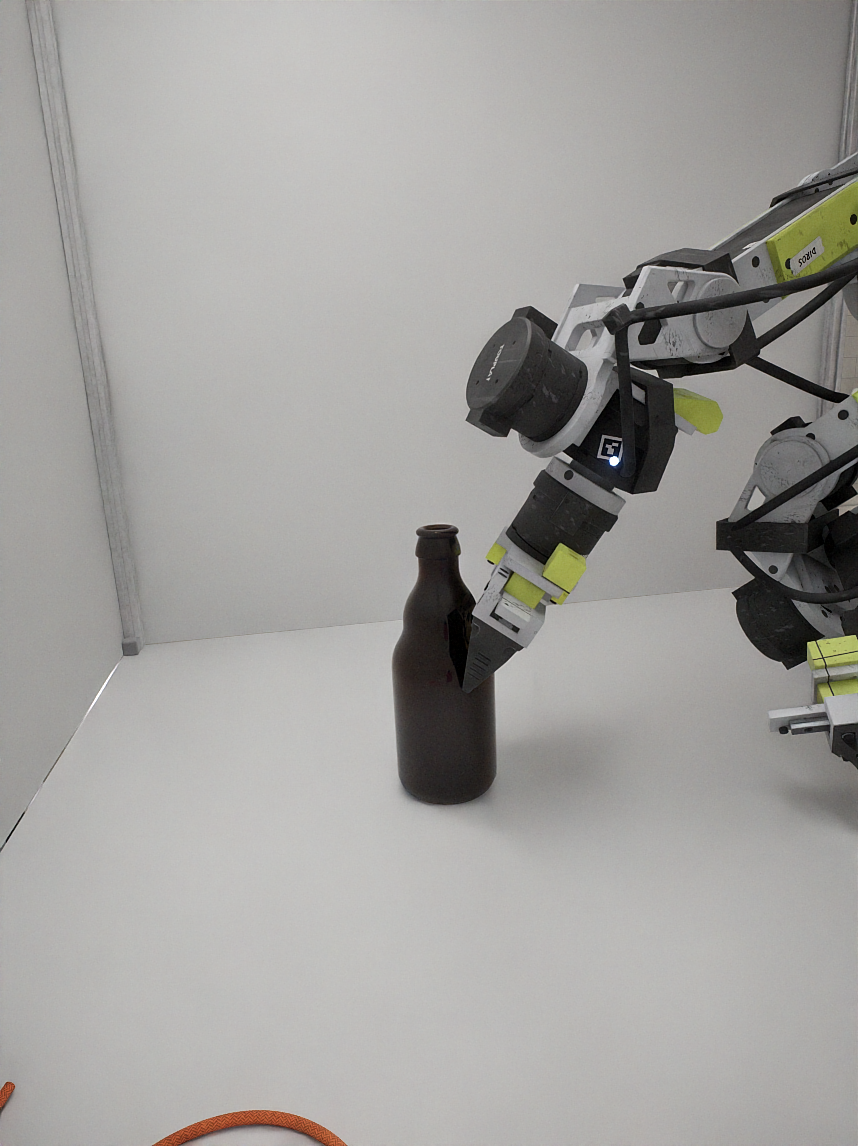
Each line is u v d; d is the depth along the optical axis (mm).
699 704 682
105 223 807
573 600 1020
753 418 1005
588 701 700
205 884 459
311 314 869
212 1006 366
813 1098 306
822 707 476
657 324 463
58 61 760
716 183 920
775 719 484
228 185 821
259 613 943
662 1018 347
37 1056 342
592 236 907
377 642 893
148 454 872
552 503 481
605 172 892
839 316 976
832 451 513
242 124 809
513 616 423
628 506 1002
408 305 887
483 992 367
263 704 727
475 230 880
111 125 787
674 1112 303
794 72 905
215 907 438
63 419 735
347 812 531
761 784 543
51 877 473
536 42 844
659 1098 309
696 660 790
